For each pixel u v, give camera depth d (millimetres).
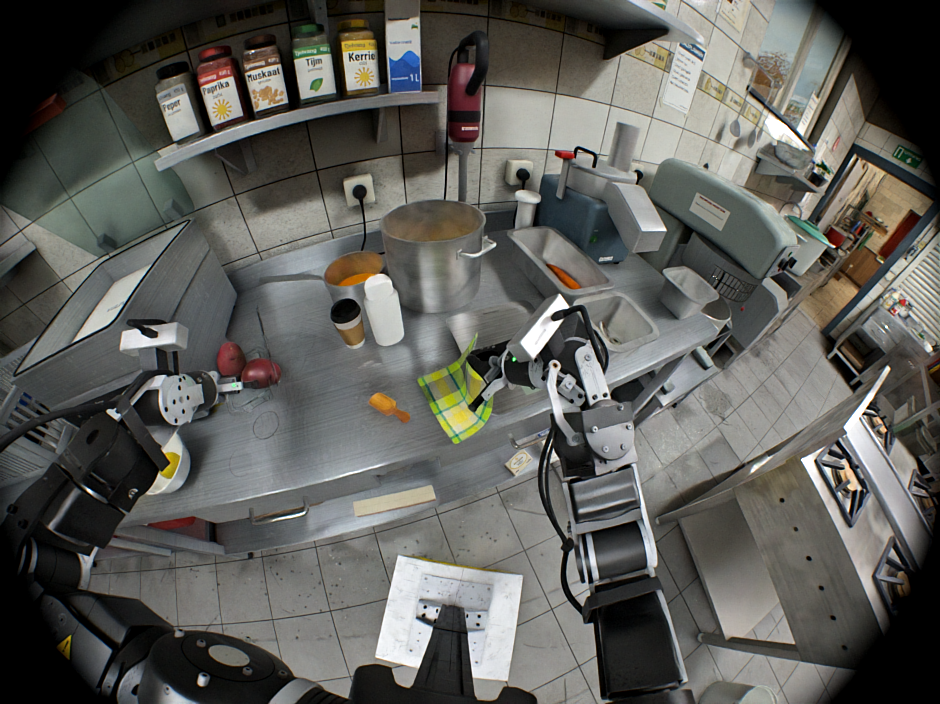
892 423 753
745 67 612
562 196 738
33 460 261
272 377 520
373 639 828
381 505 972
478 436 516
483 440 542
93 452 129
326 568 1002
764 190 1338
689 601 867
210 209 569
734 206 671
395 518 993
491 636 568
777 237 570
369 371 592
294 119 388
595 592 220
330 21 363
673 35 392
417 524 1170
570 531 267
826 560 349
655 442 1424
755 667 571
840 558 307
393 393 561
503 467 1140
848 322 1840
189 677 66
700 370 1240
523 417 537
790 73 716
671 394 1147
